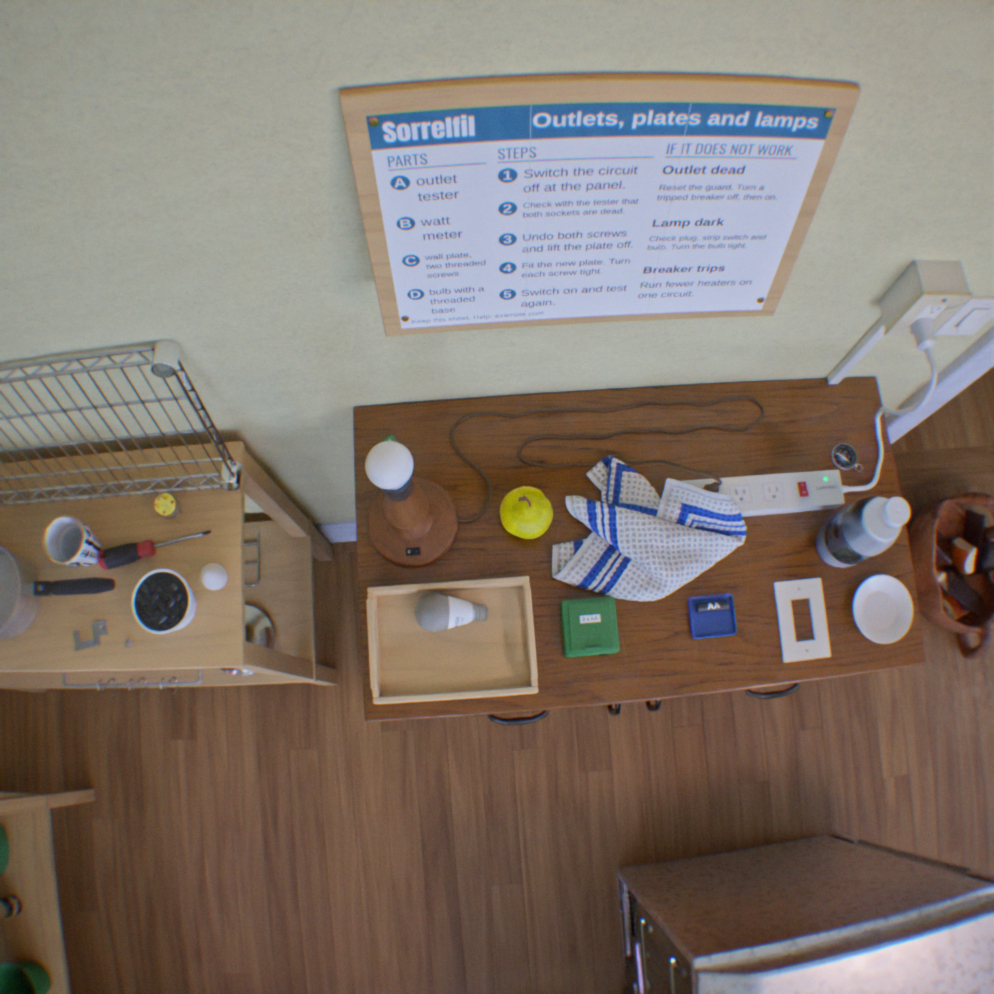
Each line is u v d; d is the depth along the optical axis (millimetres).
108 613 1300
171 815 2018
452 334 1120
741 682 1231
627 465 1299
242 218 810
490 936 1952
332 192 786
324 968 1923
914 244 934
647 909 1535
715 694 2112
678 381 1342
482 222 790
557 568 1264
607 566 1254
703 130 696
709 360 1265
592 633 1217
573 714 2099
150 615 1247
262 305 992
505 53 620
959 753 2062
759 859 1814
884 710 2097
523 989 1915
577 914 1967
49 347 1024
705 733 2086
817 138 704
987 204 839
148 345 1059
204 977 1906
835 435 1332
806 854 1774
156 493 1332
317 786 2047
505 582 1229
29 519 1339
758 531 1290
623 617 1256
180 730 2077
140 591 1258
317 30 574
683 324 1137
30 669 1273
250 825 2017
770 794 2044
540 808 2038
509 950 1943
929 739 2074
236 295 961
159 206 768
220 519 1342
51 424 1285
